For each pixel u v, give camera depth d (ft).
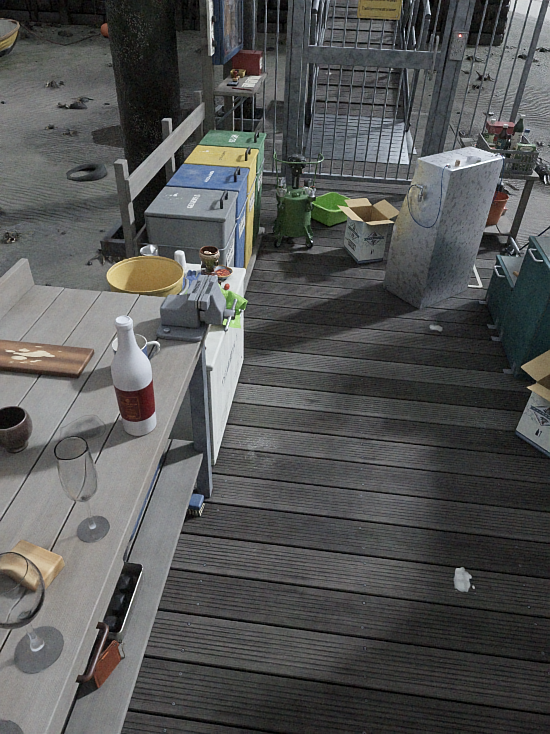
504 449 7.843
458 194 9.606
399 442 7.911
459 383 9.006
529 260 9.004
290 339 9.863
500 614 5.883
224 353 7.296
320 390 8.767
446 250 10.294
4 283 5.082
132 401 3.726
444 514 6.902
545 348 8.707
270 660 5.430
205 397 6.020
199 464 6.320
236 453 7.624
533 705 5.177
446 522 6.806
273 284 11.436
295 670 5.362
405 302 11.021
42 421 4.042
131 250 8.546
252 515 6.803
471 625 5.777
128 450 3.839
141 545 5.444
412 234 10.306
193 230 8.370
